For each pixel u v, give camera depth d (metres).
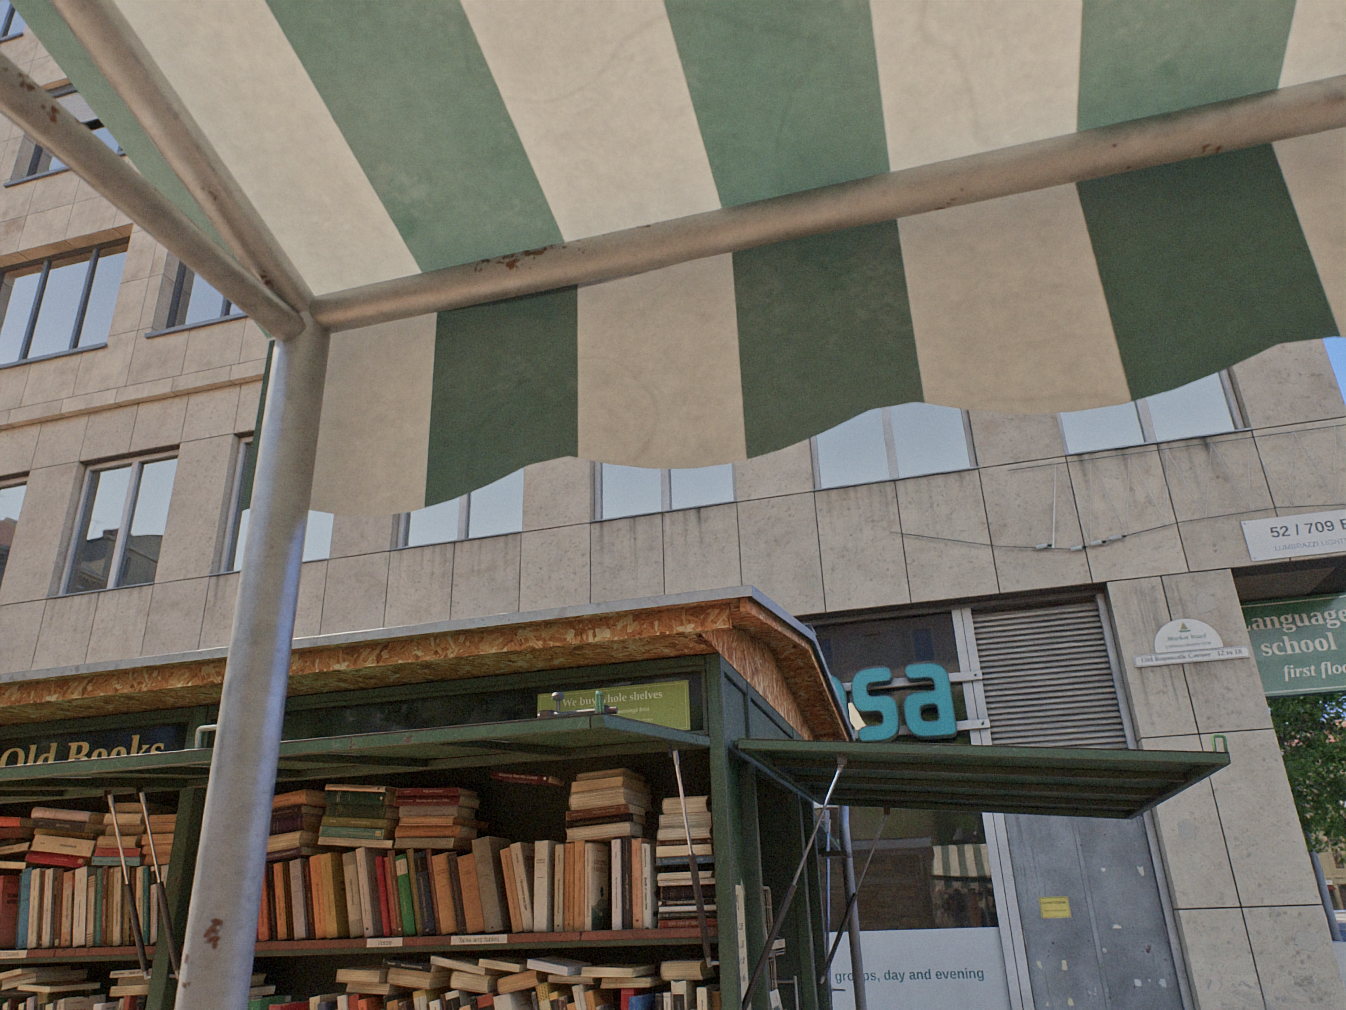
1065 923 6.975
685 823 2.182
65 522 10.877
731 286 0.707
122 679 2.679
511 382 0.728
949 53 0.603
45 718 2.929
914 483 8.284
